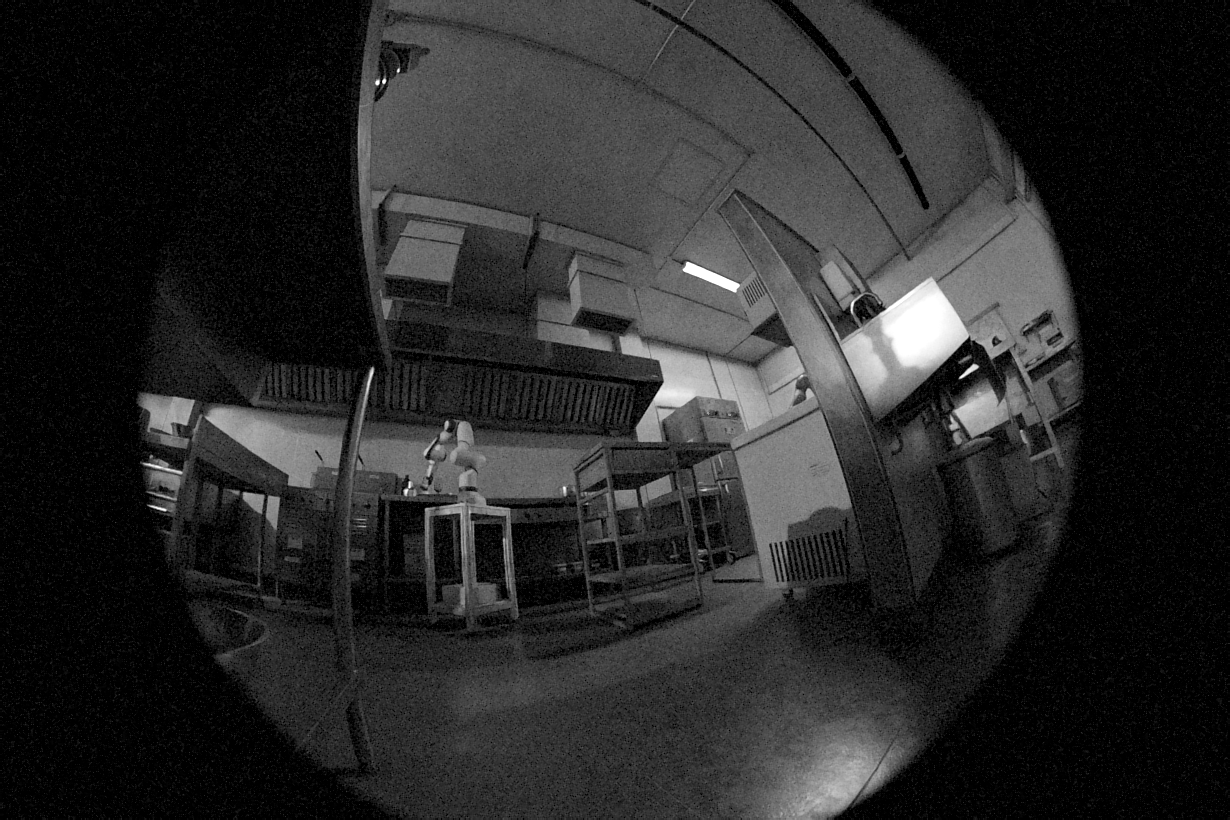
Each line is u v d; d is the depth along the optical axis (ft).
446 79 4.868
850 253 11.782
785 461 4.166
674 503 10.641
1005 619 0.853
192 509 3.299
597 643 3.689
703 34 4.207
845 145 7.067
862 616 2.292
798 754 0.863
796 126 6.763
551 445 11.435
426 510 5.566
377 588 5.170
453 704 1.839
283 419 7.117
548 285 12.333
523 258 9.485
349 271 1.341
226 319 1.020
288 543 4.452
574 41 4.667
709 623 3.794
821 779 0.622
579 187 8.653
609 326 9.483
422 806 0.605
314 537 4.858
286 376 6.843
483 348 8.511
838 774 0.605
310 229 1.034
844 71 4.618
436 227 7.533
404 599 6.939
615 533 4.856
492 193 8.292
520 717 1.737
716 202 9.556
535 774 1.035
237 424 6.088
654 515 11.150
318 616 3.826
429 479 7.591
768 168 8.264
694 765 1.024
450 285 6.937
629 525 9.587
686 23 3.982
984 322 7.827
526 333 13.205
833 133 6.755
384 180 6.828
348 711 0.888
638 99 6.264
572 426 11.429
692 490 9.916
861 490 2.172
